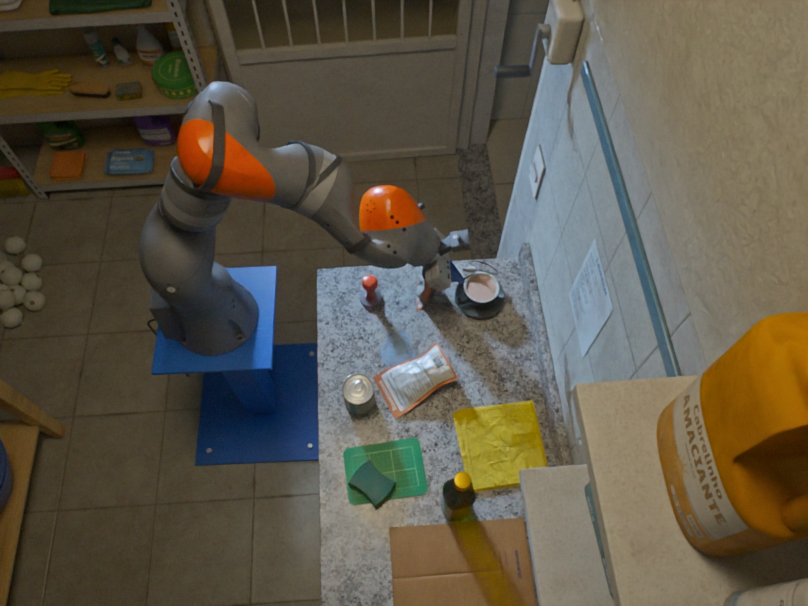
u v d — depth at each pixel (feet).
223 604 6.962
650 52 2.972
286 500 7.494
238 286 5.774
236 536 7.300
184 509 7.440
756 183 2.211
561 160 4.413
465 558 4.478
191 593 7.013
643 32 3.032
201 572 7.116
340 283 5.545
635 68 3.152
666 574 1.889
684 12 2.628
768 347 1.467
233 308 5.605
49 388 8.140
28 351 8.384
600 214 3.716
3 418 7.949
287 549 7.236
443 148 9.823
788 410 1.390
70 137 9.376
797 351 1.405
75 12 6.909
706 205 2.560
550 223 4.791
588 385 2.172
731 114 2.337
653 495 1.998
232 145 3.679
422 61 8.383
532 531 3.075
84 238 9.231
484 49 8.486
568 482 3.186
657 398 2.150
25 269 8.785
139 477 7.612
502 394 5.069
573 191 4.192
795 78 1.967
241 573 7.113
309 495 7.522
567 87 4.247
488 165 9.883
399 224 4.283
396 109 9.086
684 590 1.868
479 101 9.303
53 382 8.179
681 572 1.891
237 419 7.914
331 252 9.123
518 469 4.771
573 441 4.536
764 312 2.212
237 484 7.579
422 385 4.965
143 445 7.796
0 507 6.813
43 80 8.305
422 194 9.614
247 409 7.797
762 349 1.478
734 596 1.790
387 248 4.284
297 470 7.660
